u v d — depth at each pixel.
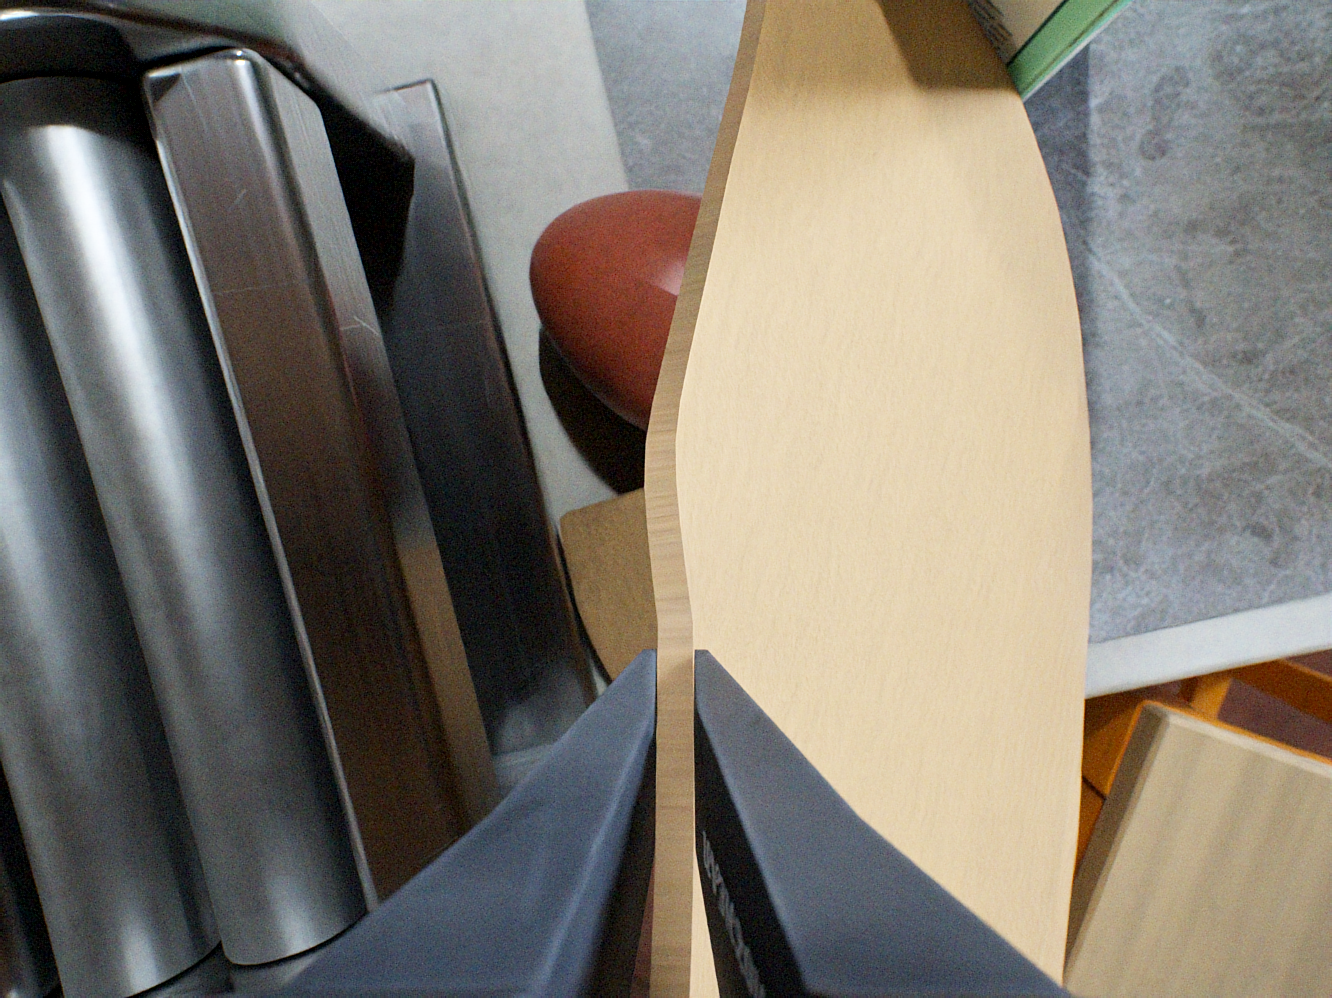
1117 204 0.295
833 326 0.174
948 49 0.218
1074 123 0.293
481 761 0.220
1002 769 0.223
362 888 0.202
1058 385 0.236
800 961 0.072
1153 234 0.295
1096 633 0.305
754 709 0.108
